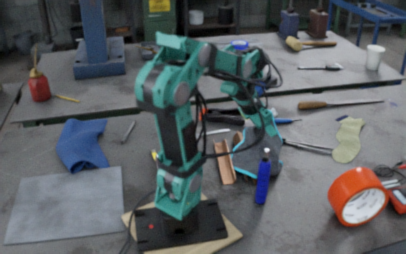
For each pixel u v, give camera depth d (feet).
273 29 16.967
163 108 1.898
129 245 2.454
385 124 4.023
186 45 1.894
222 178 3.147
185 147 2.190
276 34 6.957
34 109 4.356
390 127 3.964
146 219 2.694
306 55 5.958
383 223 2.694
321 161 3.433
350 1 10.973
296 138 3.786
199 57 1.977
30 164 3.377
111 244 2.560
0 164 3.362
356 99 4.571
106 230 2.668
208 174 3.283
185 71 1.921
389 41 15.937
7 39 14.651
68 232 2.632
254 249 2.531
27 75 12.429
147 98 1.924
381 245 2.500
